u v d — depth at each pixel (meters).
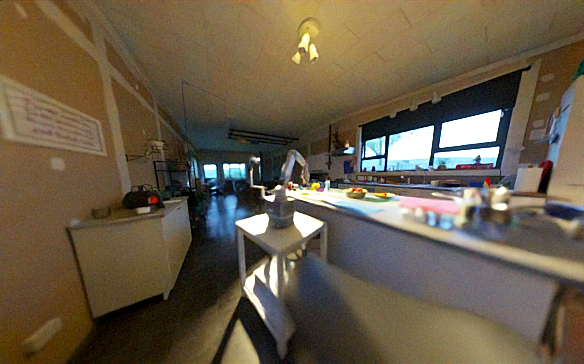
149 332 0.844
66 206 0.788
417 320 0.314
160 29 1.260
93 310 0.866
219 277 1.287
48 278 0.679
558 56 1.263
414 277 0.750
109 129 1.169
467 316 0.301
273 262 1.176
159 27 1.241
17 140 0.604
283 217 0.867
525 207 0.569
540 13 1.032
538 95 1.354
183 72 1.829
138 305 1.023
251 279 1.096
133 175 1.446
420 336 0.281
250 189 4.733
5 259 0.552
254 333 0.828
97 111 1.063
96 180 0.999
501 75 1.508
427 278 0.702
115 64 1.322
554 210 0.588
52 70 0.780
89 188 0.939
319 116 3.333
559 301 0.490
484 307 0.552
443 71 1.688
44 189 0.696
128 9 1.098
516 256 0.356
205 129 4.114
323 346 0.263
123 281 0.925
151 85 2.042
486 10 1.024
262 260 1.528
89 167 0.953
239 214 3.317
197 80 1.988
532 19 1.075
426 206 0.597
